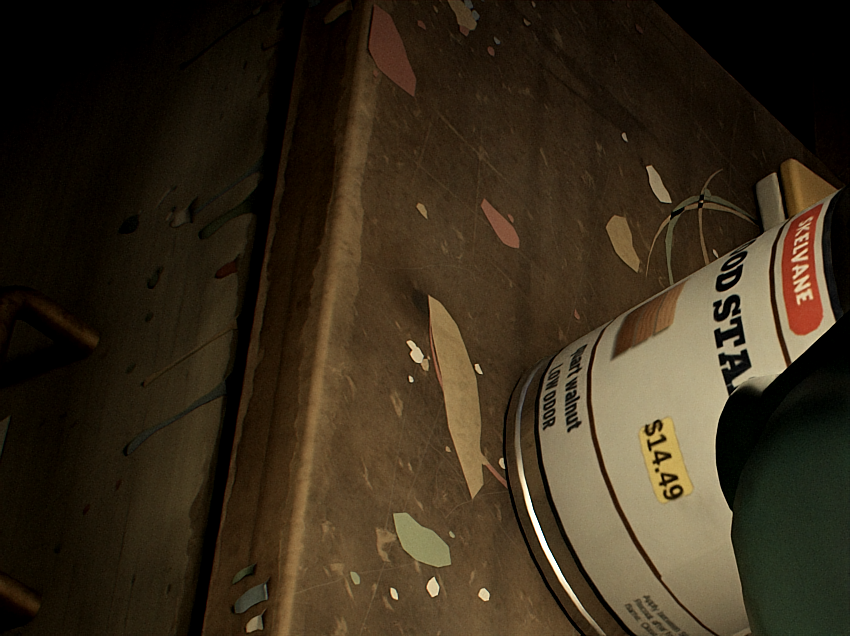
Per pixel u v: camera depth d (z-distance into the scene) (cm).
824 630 5.8
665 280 78.1
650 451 63.1
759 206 85.7
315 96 69.9
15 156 85.1
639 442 63.3
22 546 68.7
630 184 79.0
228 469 61.7
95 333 72.5
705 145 84.8
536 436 65.6
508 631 62.9
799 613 5.9
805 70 151.4
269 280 65.7
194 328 68.8
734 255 64.7
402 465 62.3
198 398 66.3
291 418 60.9
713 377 62.2
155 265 72.7
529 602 64.3
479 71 74.1
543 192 74.1
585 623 65.2
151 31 82.9
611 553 64.0
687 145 83.6
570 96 78.2
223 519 60.5
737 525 6.2
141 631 61.7
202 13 80.7
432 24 73.0
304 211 66.5
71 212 79.1
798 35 155.6
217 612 58.3
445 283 67.5
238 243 69.8
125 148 79.0
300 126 69.5
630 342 64.9
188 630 60.2
